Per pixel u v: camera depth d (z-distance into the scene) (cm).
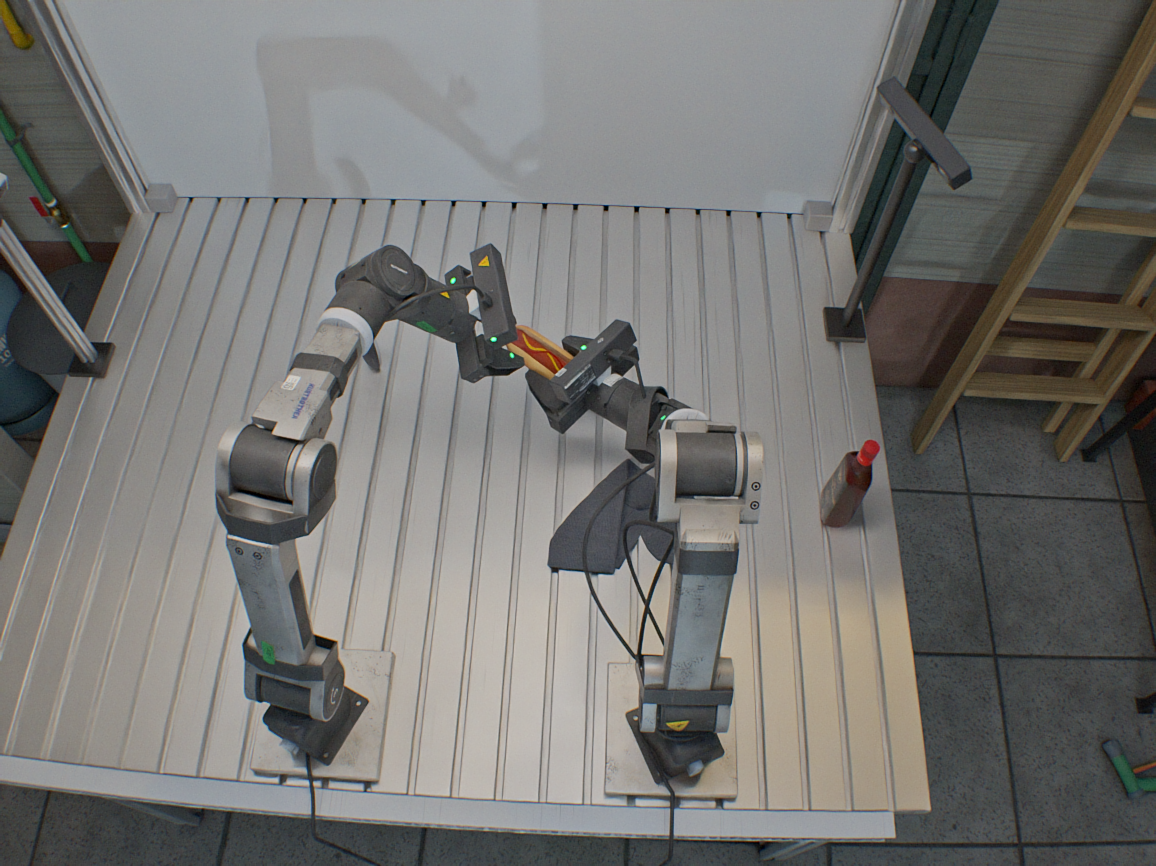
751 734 105.9
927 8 110.5
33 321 186.2
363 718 105.0
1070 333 205.4
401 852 172.0
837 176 141.9
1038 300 180.9
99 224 193.7
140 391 130.8
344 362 85.2
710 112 132.4
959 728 184.4
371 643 111.5
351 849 172.1
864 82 125.9
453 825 104.4
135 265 144.0
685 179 144.3
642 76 127.4
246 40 123.8
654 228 147.6
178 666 109.6
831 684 109.0
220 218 148.9
